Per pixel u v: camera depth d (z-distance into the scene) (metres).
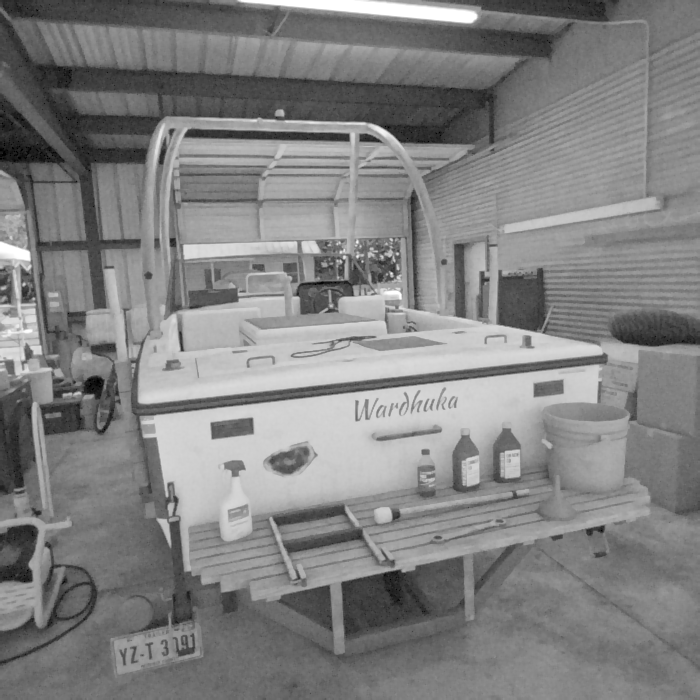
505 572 2.439
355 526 1.794
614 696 2.041
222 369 2.107
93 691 2.201
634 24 4.932
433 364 2.134
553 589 2.736
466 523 1.817
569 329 6.108
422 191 3.913
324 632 2.209
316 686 2.167
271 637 2.478
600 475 1.992
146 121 7.369
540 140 6.291
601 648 2.299
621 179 5.226
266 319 3.852
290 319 3.734
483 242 7.955
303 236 9.313
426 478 2.025
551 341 2.502
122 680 2.255
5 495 4.391
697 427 3.415
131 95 6.634
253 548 1.733
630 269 5.212
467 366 2.179
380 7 4.516
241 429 1.931
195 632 2.008
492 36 5.784
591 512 1.851
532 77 6.358
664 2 4.622
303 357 2.237
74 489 4.446
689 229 4.515
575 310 6.003
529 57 5.969
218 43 5.569
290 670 2.263
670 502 3.511
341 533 1.718
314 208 9.313
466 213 8.034
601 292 5.604
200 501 1.926
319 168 8.063
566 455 2.031
